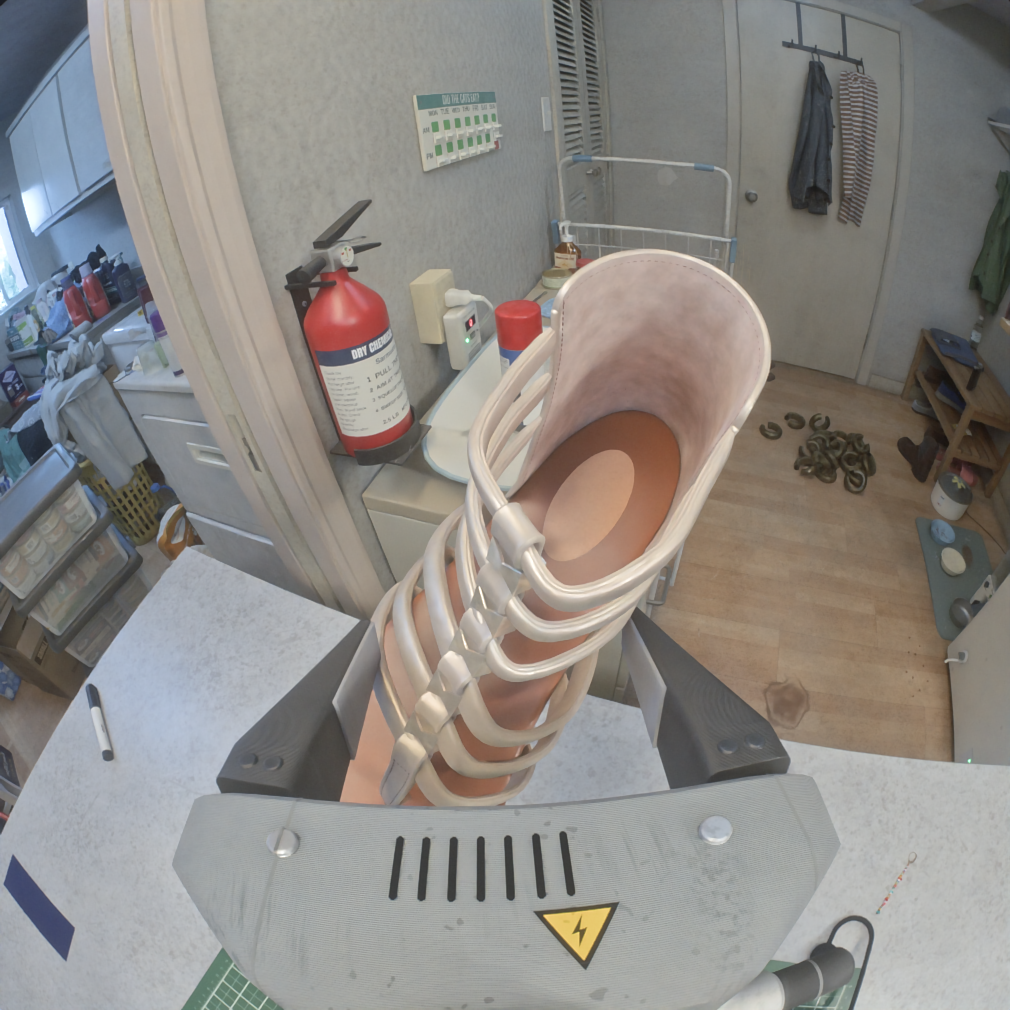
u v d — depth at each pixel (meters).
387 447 0.671
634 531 0.208
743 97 1.574
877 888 0.305
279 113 0.435
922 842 0.322
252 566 1.480
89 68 0.888
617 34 1.538
